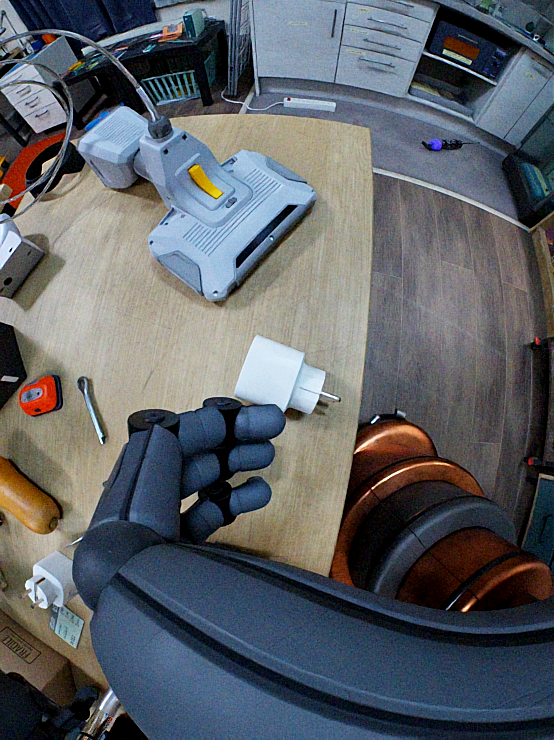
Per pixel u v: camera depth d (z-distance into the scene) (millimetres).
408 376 992
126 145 190
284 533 236
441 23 442
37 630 214
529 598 177
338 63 854
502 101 721
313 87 1086
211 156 202
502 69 550
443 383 989
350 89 1055
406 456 533
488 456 960
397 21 509
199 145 186
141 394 248
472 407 979
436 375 992
